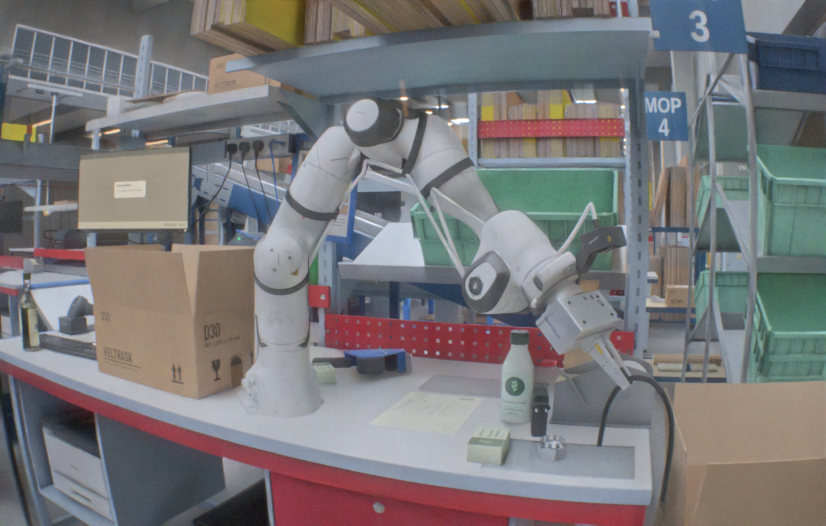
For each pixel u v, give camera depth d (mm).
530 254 902
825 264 1513
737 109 2622
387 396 1297
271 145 1713
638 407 1037
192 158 1926
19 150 2058
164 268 1175
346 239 1758
